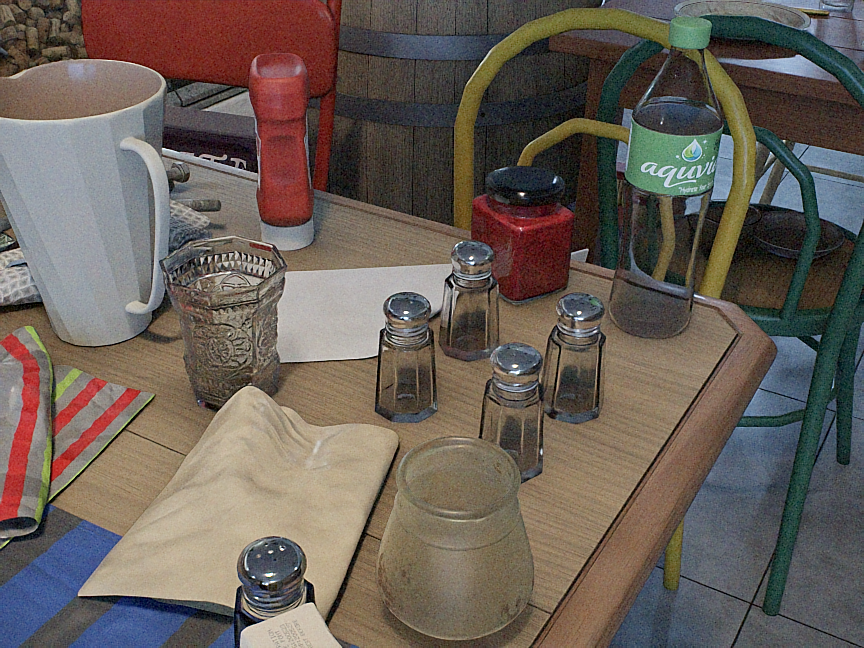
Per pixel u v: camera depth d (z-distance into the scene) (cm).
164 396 75.6
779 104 152.6
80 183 71.7
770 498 184.4
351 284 90.5
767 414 206.2
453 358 80.8
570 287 91.0
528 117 185.8
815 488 186.9
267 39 155.6
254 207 103.7
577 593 59.8
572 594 59.9
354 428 69.7
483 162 187.1
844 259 162.8
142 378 77.5
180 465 68.9
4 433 68.0
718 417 75.1
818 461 193.6
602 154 147.1
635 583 61.8
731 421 76.1
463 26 176.1
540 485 67.9
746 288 153.9
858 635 157.5
